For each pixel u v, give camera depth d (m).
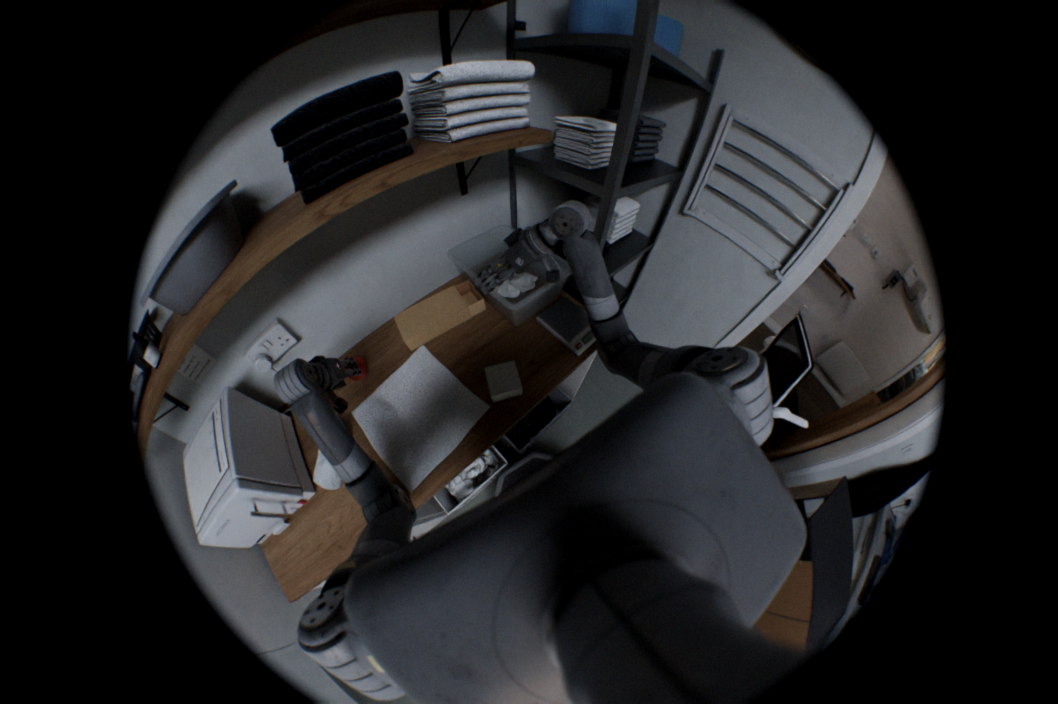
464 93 0.256
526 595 0.078
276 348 0.436
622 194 0.522
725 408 0.126
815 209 0.398
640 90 0.277
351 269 0.529
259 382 0.450
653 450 0.112
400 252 0.614
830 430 0.779
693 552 0.085
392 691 0.054
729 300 0.895
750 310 0.834
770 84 0.222
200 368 0.257
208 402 0.302
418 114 0.326
